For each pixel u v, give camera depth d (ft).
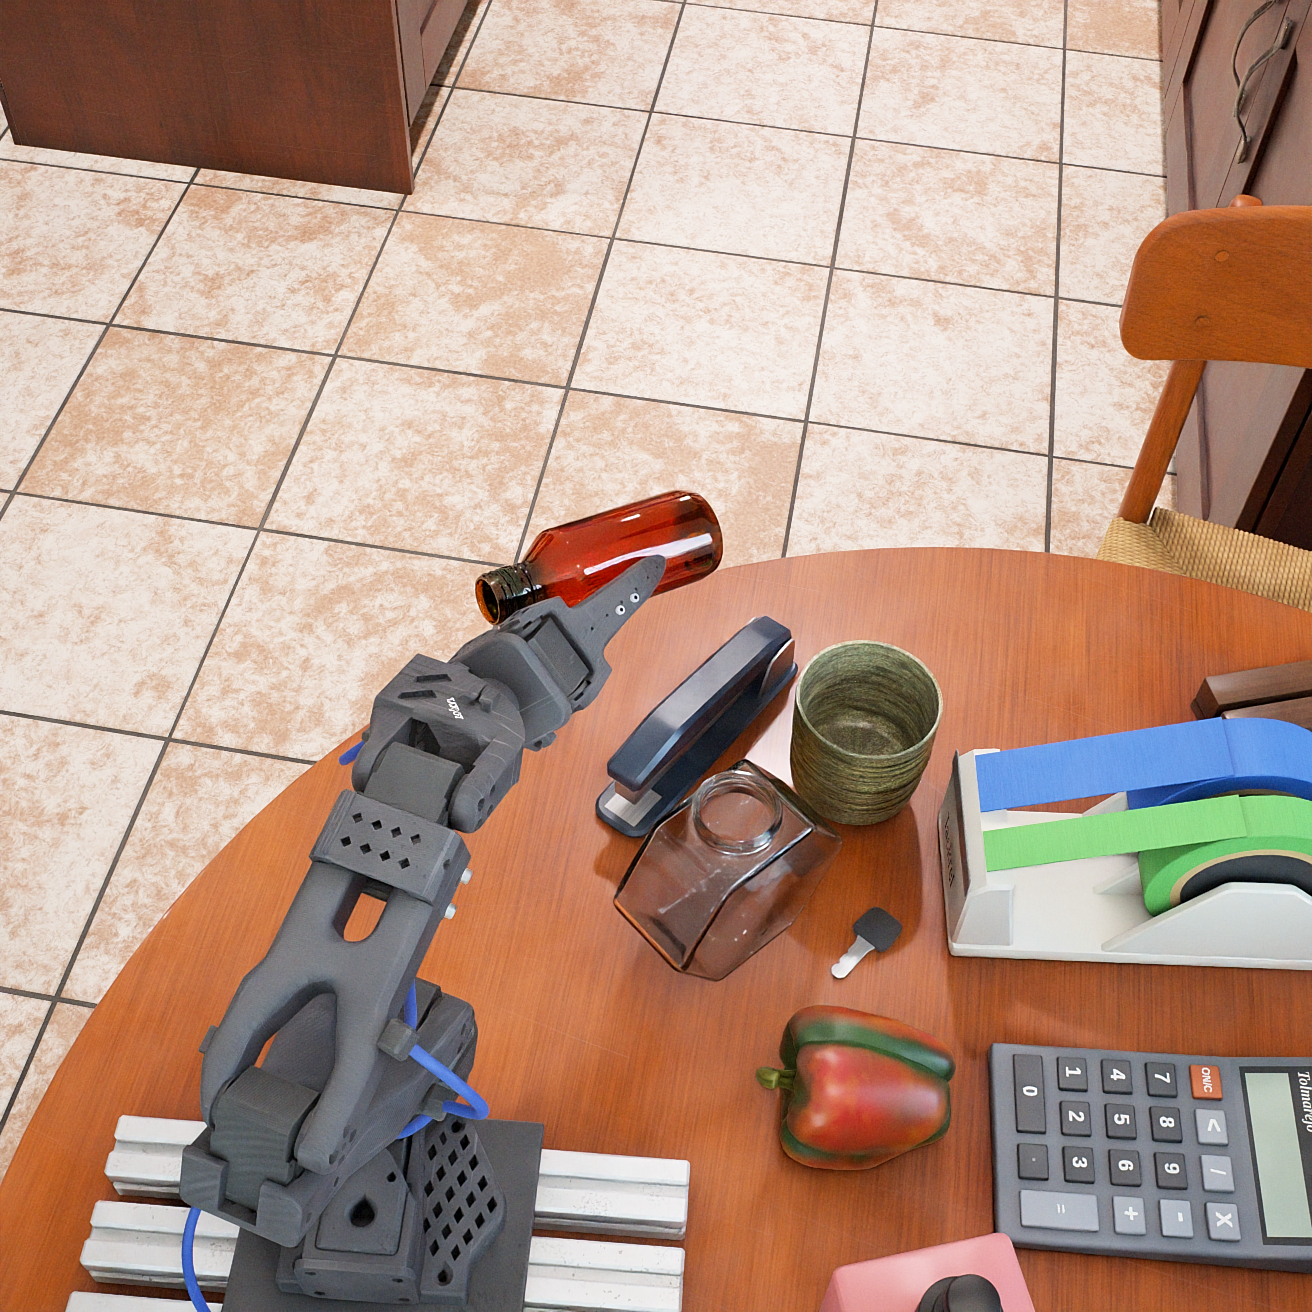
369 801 2.047
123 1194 2.643
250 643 6.446
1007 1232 2.613
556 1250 2.517
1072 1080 2.755
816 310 7.743
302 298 7.702
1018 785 2.845
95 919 5.690
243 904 2.980
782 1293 2.583
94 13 7.671
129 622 6.495
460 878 2.089
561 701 2.246
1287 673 3.243
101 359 7.415
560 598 2.292
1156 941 2.881
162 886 5.777
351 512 6.883
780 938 2.967
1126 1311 2.579
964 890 2.799
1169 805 2.728
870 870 3.058
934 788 3.173
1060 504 7.017
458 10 8.498
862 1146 2.571
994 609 3.452
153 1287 2.563
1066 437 7.269
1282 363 4.466
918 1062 2.631
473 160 8.386
